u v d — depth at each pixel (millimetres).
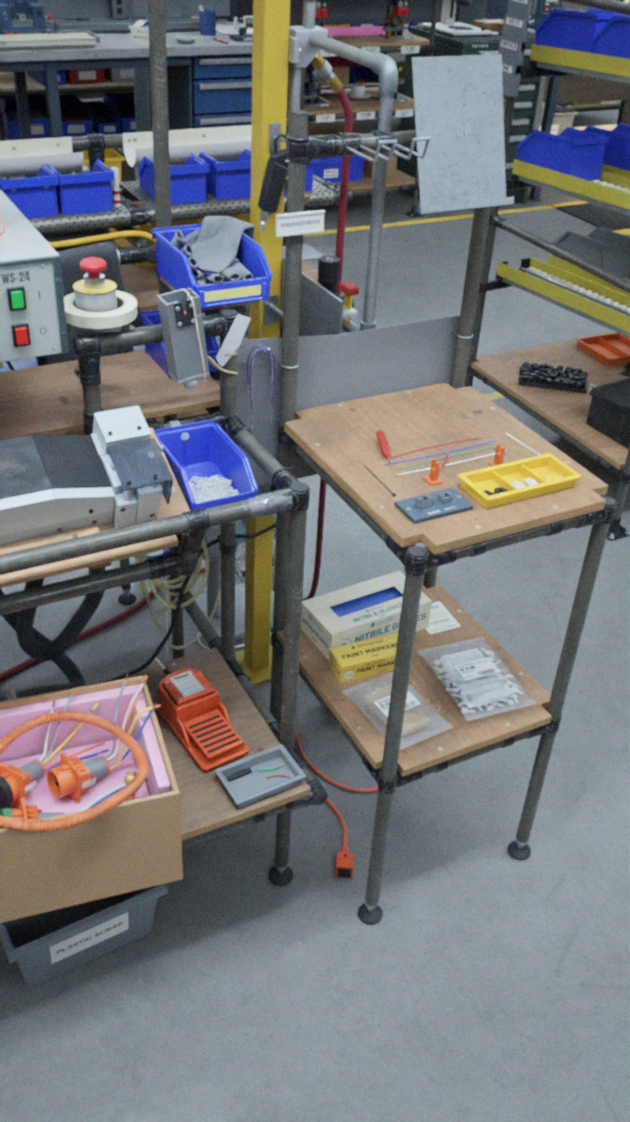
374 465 1730
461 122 1662
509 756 2445
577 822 2290
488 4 6197
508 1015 1903
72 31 4893
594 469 3603
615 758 2458
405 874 2151
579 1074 1818
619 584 3044
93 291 1573
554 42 3102
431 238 5613
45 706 1666
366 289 1851
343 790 2332
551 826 2277
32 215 1945
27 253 1450
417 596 1590
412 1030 1870
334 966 1968
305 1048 1832
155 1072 1783
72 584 1530
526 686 2018
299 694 2585
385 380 1947
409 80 6004
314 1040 1845
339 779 2359
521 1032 1877
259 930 2024
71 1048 1811
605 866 2194
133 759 1700
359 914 2057
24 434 1661
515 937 2040
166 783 1545
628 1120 1757
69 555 1444
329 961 1976
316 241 5474
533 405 3463
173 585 2297
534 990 1948
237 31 5242
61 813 1559
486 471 1691
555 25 3082
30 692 1980
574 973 1981
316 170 5617
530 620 2880
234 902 2074
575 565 3113
